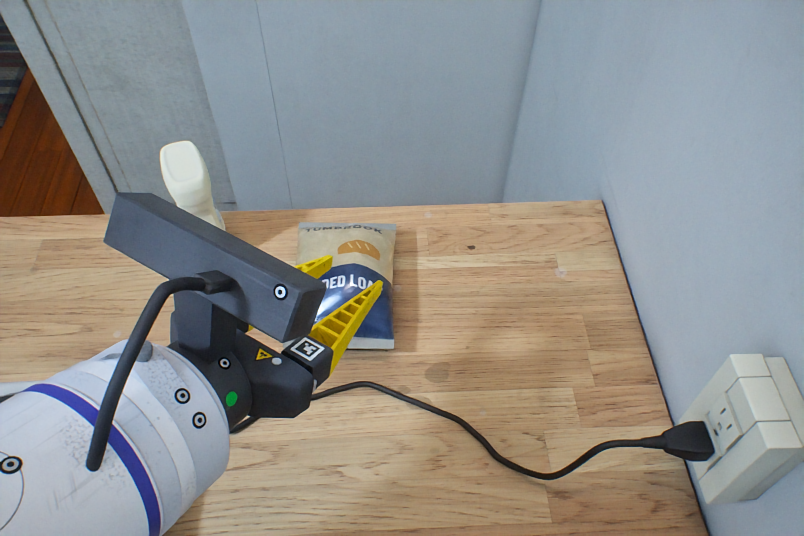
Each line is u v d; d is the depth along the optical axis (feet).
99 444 0.982
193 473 1.141
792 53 1.651
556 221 2.855
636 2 2.554
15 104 7.671
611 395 2.386
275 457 2.234
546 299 2.620
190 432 1.138
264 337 2.500
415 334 2.517
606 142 2.897
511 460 2.241
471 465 2.228
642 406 2.364
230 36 3.983
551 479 2.060
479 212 2.878
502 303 2.605
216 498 2.155
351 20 3.940
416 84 4.318
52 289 2.613
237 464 2.219
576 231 2.824
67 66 4.877
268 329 1.120
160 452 1.084
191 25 3.917
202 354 1.263
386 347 2.352
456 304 2.599
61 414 1.033
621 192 2.743
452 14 3.946
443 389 2.387
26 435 0.992
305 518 2.122
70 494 0.970
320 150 4.716
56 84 4.960
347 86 4.302
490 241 2.786
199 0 3.800
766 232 1.769
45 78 4.919
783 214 1.697
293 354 1.415
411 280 2.663
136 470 1.045
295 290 1.093
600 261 2.733
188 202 2.350
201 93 5.046
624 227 2.723
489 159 4.874
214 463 1.193
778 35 1.703
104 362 1.150
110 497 1.008
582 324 2.556
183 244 1.173
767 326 1.781
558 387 2.400
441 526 2.114
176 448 1.109
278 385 1.333
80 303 2.577
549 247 2.772
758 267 1.810
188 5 3.820
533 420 2.325
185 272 1.176
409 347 2.484
